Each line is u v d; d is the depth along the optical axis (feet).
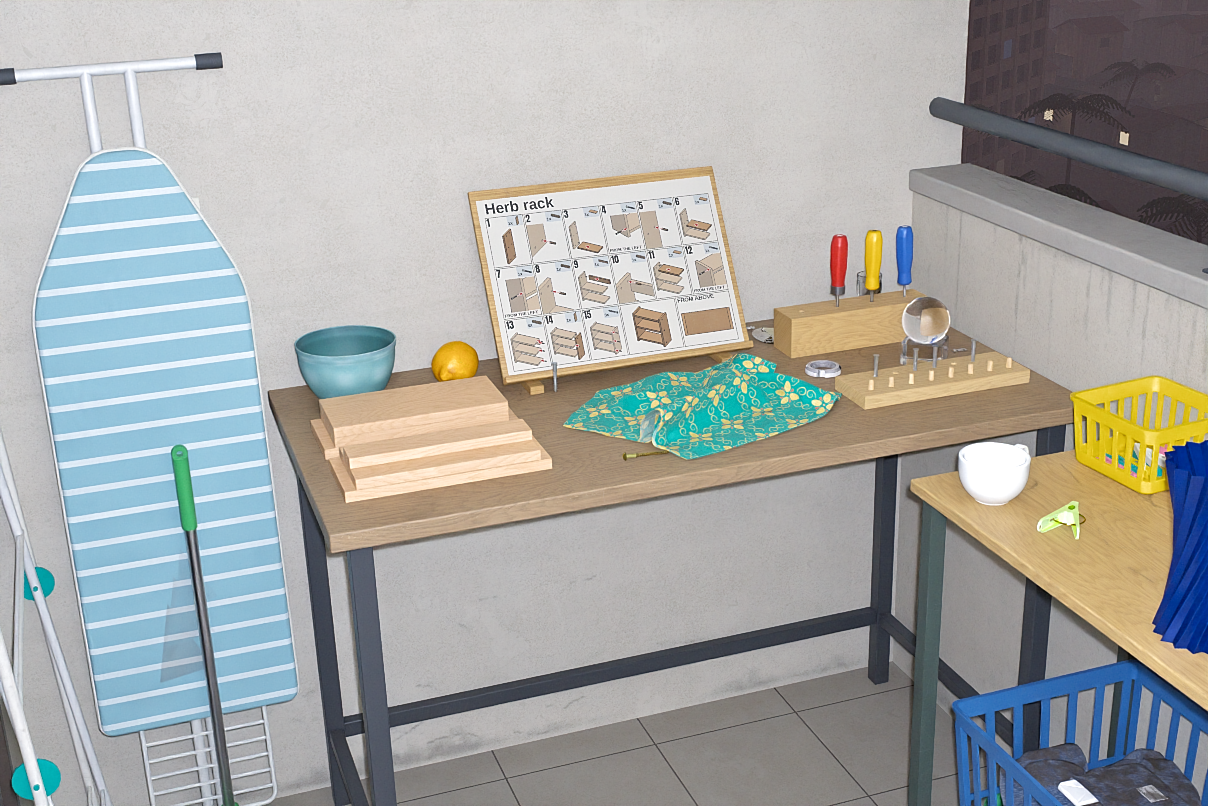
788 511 9.811
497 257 8.253
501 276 8.239
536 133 8.408
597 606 9.561
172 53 7.634
